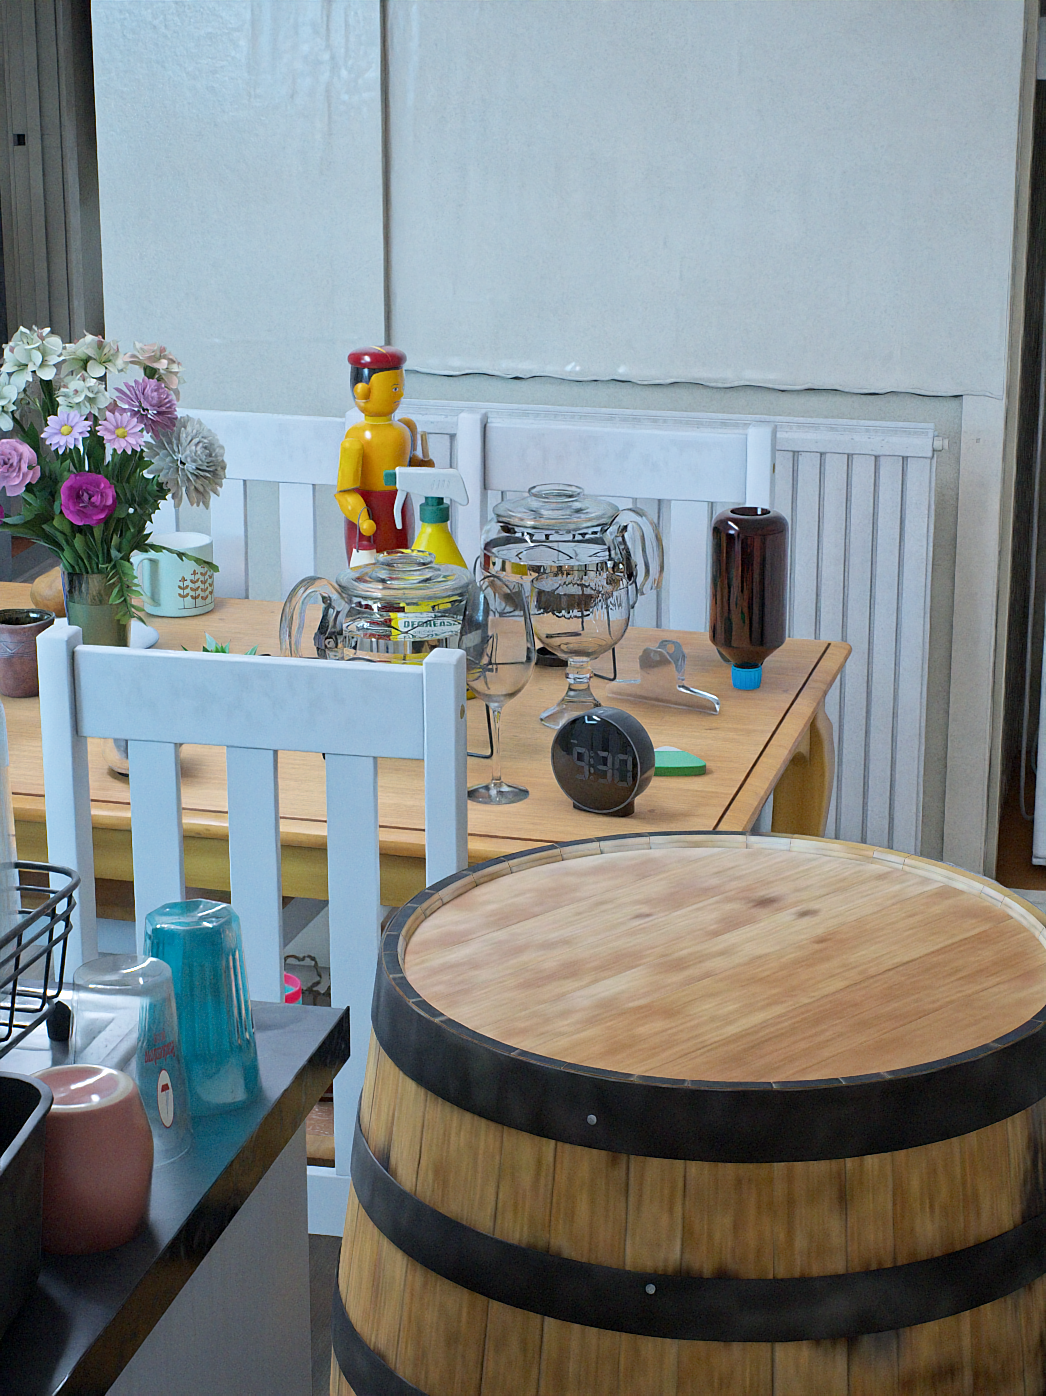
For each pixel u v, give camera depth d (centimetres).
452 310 431.7
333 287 432.6
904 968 230.9
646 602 427.1
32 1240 172.1
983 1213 214.3
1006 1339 217.0
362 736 276.1
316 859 307.2
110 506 333.5
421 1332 221.5
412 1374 222.6
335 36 422.1
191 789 313.8
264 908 283.9
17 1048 210.5
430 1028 218.7
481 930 238.7
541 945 235.5
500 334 430.9
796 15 408.4
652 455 377.6
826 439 414.0
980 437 418.8
